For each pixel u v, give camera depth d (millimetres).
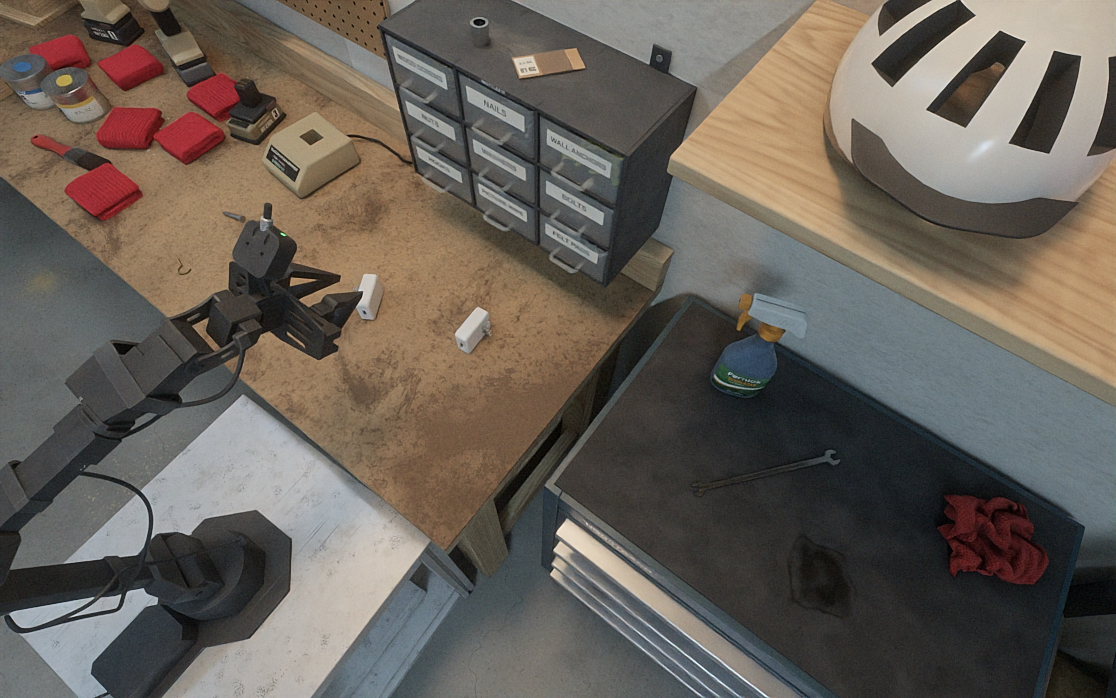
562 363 967
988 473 862
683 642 929
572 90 719
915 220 426
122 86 1271
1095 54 333
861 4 557
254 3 1266
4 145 1182
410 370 952
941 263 406
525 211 882
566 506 834
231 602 856
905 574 783
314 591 920
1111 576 901
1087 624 1022
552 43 766
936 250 412
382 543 959
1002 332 384
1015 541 787
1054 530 818
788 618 751
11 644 1519
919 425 924
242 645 879
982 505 811
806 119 479
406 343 978
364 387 935
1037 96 474
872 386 927
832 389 920
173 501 983
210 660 868
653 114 701
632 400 900
